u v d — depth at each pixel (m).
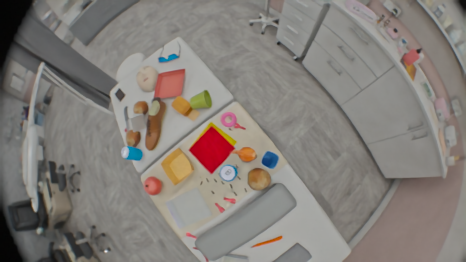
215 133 0.698
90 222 1.085
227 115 0.703
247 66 1.478
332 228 0.613
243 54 1.511
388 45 0.541
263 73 1.462
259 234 0.566
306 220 0.625
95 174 1.228
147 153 0.681
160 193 0.643
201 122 0.740
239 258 0.571
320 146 1.323
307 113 1.383
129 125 0.709
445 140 0.425
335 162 1.293
